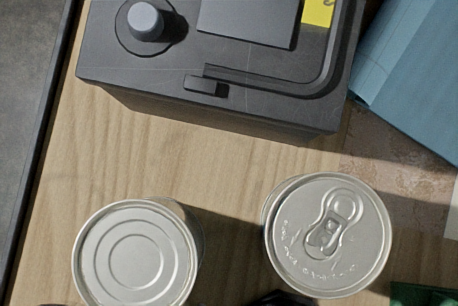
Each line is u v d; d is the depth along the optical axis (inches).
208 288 20.32
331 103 13.95
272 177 20.46
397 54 19.74
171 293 15.73
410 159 20.42
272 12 13.85
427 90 20.24
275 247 15.76
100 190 20.48
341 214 15.77
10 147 58.10
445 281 20.28
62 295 20.34
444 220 20.33
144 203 15.78
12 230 19.97
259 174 20.47
